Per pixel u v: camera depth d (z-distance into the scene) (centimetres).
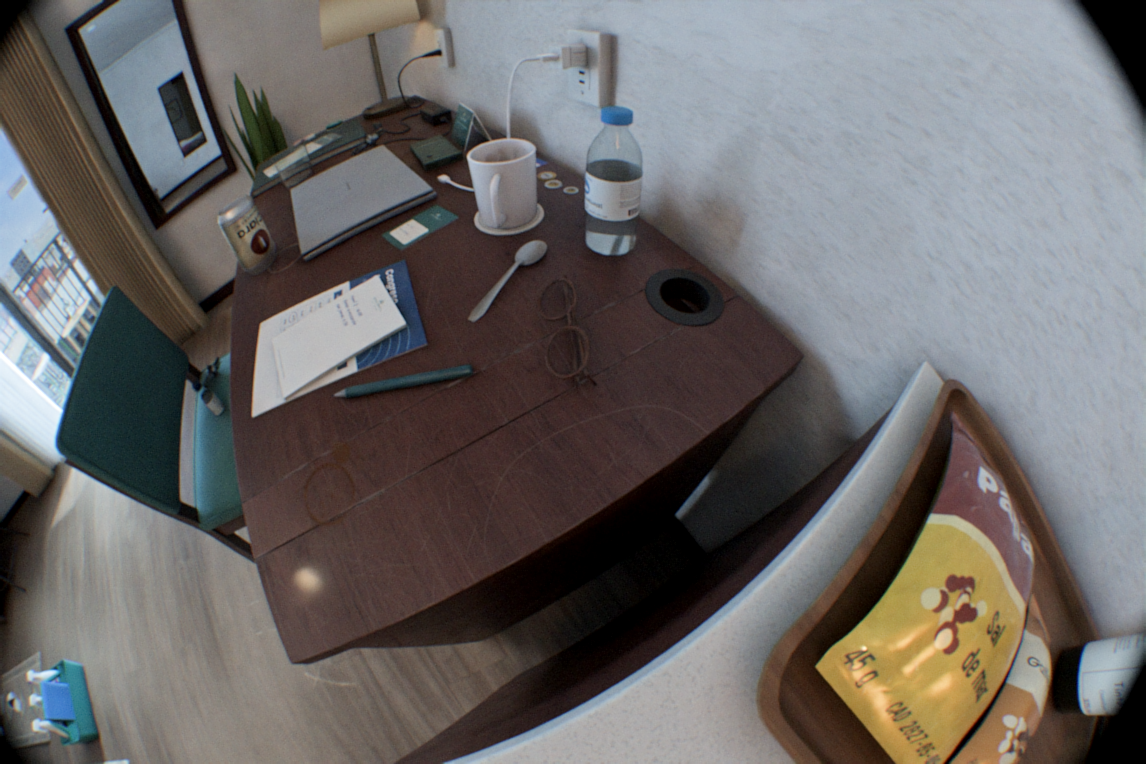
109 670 48.2
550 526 28.1
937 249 19.1
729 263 43.7
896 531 15.7
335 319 39.7
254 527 27.5
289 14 81.7
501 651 82.8
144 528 92.0
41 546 66.5
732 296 40.5
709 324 38.2
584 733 12.6
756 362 35.5
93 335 35.6
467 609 39.0
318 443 32.3
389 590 25.4
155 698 51.1
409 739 66.8
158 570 83.4
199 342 148.4
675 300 45.5
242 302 44.8
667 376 35.0
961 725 5.3
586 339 34.2
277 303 43.6
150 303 117.7
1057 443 10.8
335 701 70.7
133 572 79.7
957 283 18.4
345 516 28.6
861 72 16.1
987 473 12.3
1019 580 7.3
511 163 39.7
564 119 55.0
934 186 16.5
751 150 31.8
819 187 27.4
